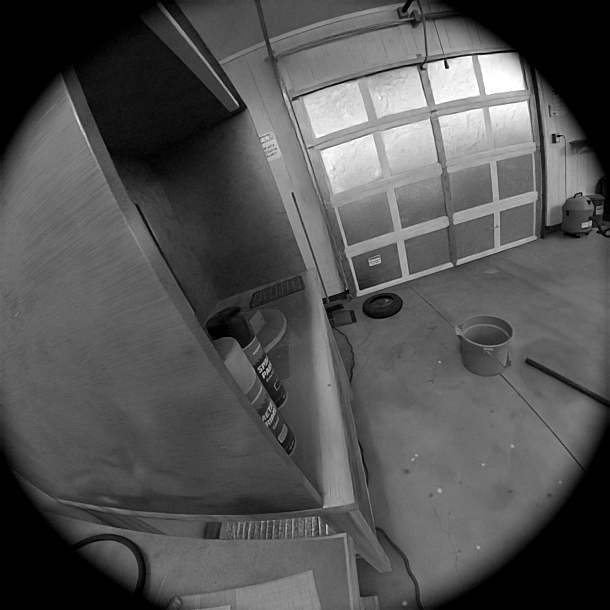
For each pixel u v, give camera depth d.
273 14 1.234
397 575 0.601
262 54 1.588
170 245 0.865
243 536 0.637
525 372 1.071
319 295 0.780
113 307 0.119
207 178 0.891
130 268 0.109
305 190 2.131
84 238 0.101
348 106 1.748
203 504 0.246
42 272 0.109
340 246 2.310
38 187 0.087
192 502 0.245
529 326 1.312
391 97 1.695
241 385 0.251
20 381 0.156
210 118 0.740
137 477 0.221
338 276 2.523
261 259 1.050
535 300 1.476
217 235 1.000
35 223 0.096
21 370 0.149
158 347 0.131
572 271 1.534
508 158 1.848
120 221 0.098
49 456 0.226
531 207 2.047
